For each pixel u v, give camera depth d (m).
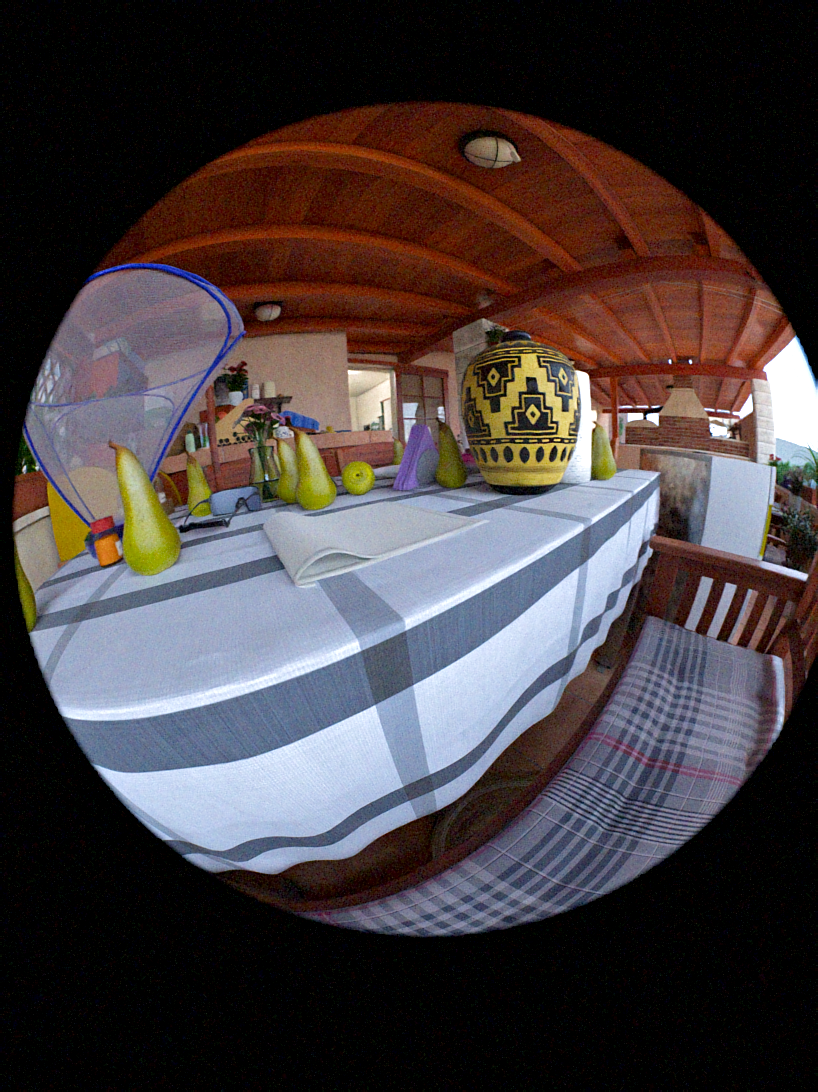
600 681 0.800
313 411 2.337
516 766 0.560
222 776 0.071
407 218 0.934
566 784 0.214
